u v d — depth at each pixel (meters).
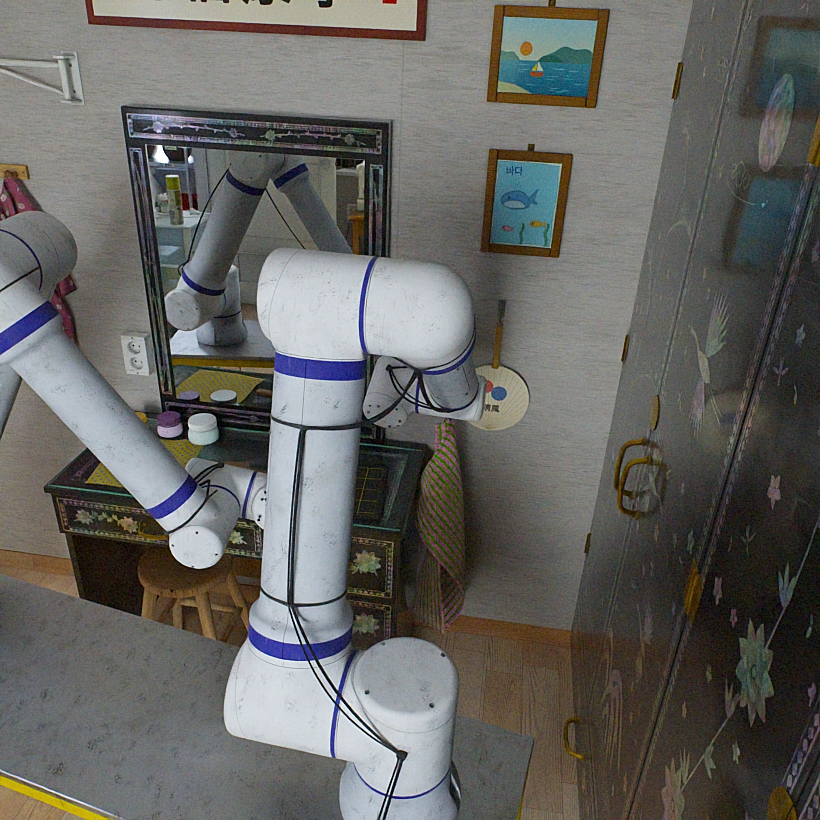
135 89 1.758
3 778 1.210
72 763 1.215
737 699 0.800
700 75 1.309
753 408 0.849
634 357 1.660
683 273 1.271
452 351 0.979
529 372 1.938
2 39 1.752
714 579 0.924
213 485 1.415
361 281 0.937
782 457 0.750
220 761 1.230
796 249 0.773
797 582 0.683
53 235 1.270
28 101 1.811
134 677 1.379
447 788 1.126
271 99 1.720
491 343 1.917
